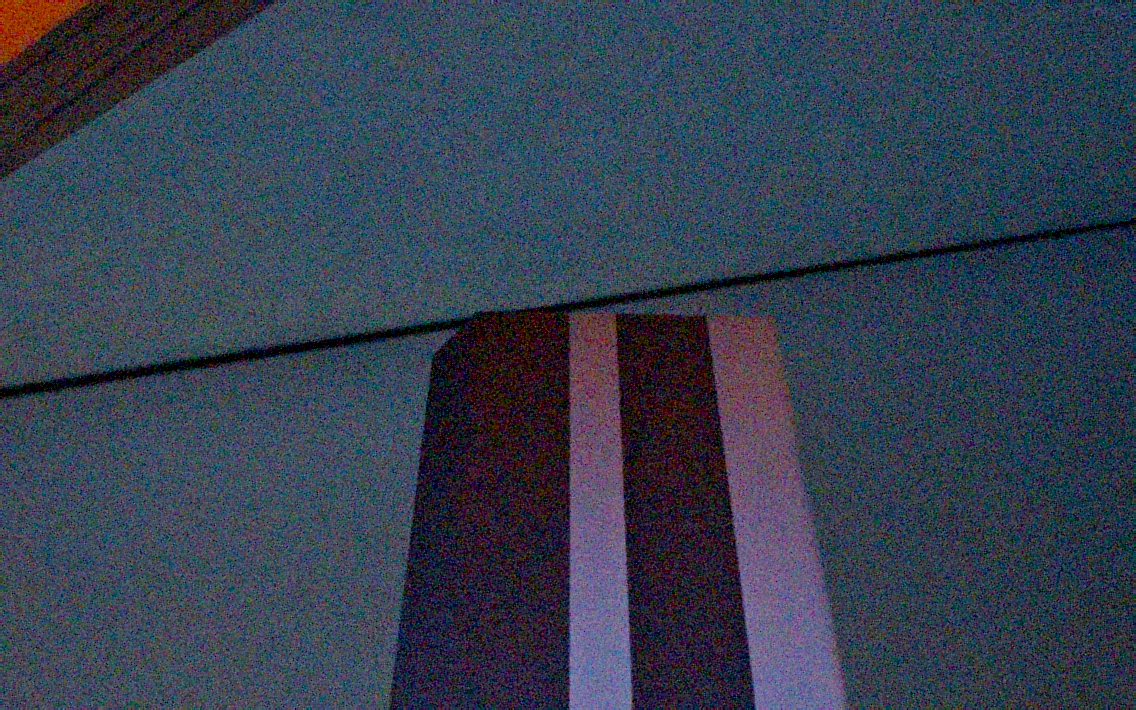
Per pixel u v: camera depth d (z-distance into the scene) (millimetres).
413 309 453
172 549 429
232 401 445
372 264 380
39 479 416
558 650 75
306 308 413
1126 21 320
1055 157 461
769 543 80
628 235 422
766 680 73
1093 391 618
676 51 269
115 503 424
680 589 78
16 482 413
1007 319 601
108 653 416
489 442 88
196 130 250
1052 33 316
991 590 571
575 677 73
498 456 87
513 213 362
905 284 577
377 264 381
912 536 557
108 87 170
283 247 341
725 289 536
